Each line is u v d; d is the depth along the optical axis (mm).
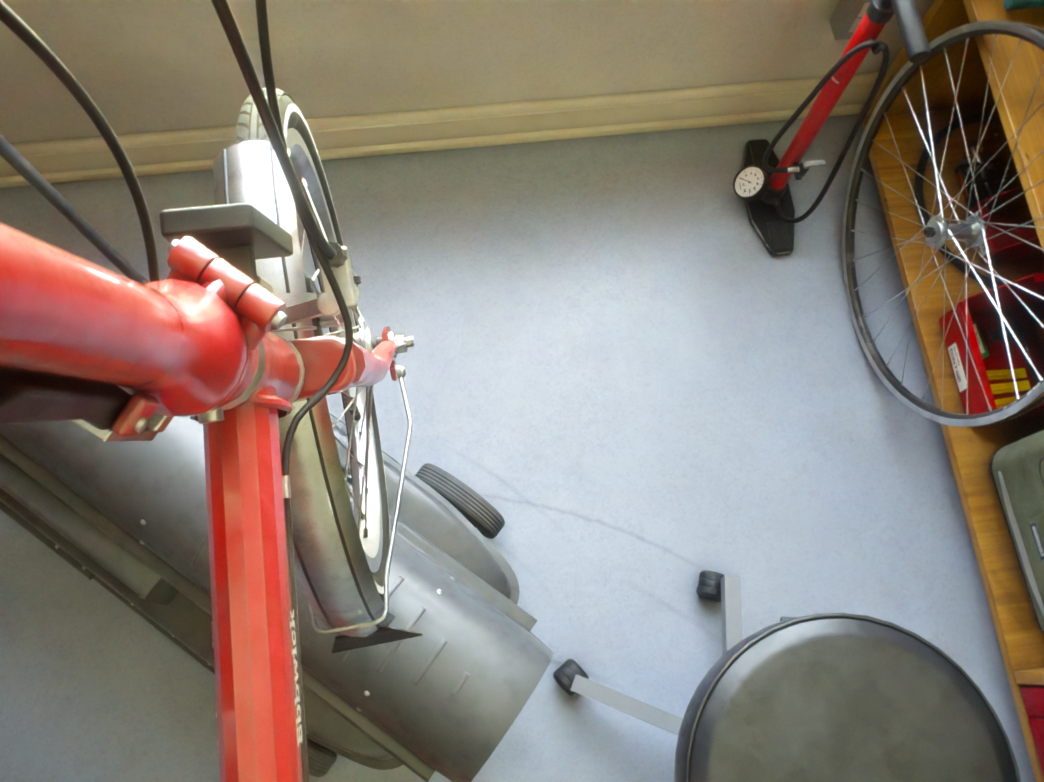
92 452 1133
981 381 1520
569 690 1483
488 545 1424
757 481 1646
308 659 1108
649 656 1548
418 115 1730
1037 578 1459
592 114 1789
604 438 1659
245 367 338
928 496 1651
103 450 1130
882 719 959
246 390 376
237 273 334
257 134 579
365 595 601
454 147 1821
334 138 1759
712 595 1536
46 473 1213
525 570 1583
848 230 1747
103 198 1763
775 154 1838
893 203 1725
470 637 1092
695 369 1706
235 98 1627
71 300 205
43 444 1155
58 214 1749
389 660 1071
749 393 1696
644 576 1588
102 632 1525
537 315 1726
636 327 1726
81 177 1763
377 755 1283
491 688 1065
